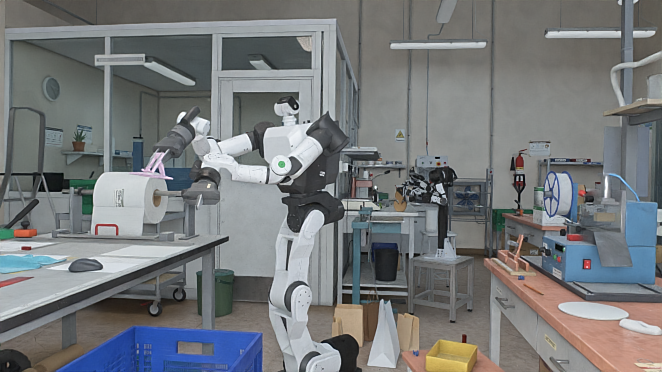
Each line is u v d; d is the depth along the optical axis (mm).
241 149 2244
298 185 2092
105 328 3569
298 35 4294
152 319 3816
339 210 2297
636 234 1626
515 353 3170
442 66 7295
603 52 7038
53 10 7964
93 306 4155
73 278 1387
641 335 1151
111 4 7850
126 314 3938
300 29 4286
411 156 7372
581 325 1230
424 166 6704
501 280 1905
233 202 4385
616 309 1364
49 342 3245
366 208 3967
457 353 1866
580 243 1690
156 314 3884
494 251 6983
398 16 7352
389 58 7379
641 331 1169
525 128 7181
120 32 4470
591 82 7065
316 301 4306
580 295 1521
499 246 7256
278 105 2136
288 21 4296
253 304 4314
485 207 6814
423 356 1866
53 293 1209
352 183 4778
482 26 7219
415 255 7142
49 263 1592
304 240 2119
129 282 1609
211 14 7669
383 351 2965
